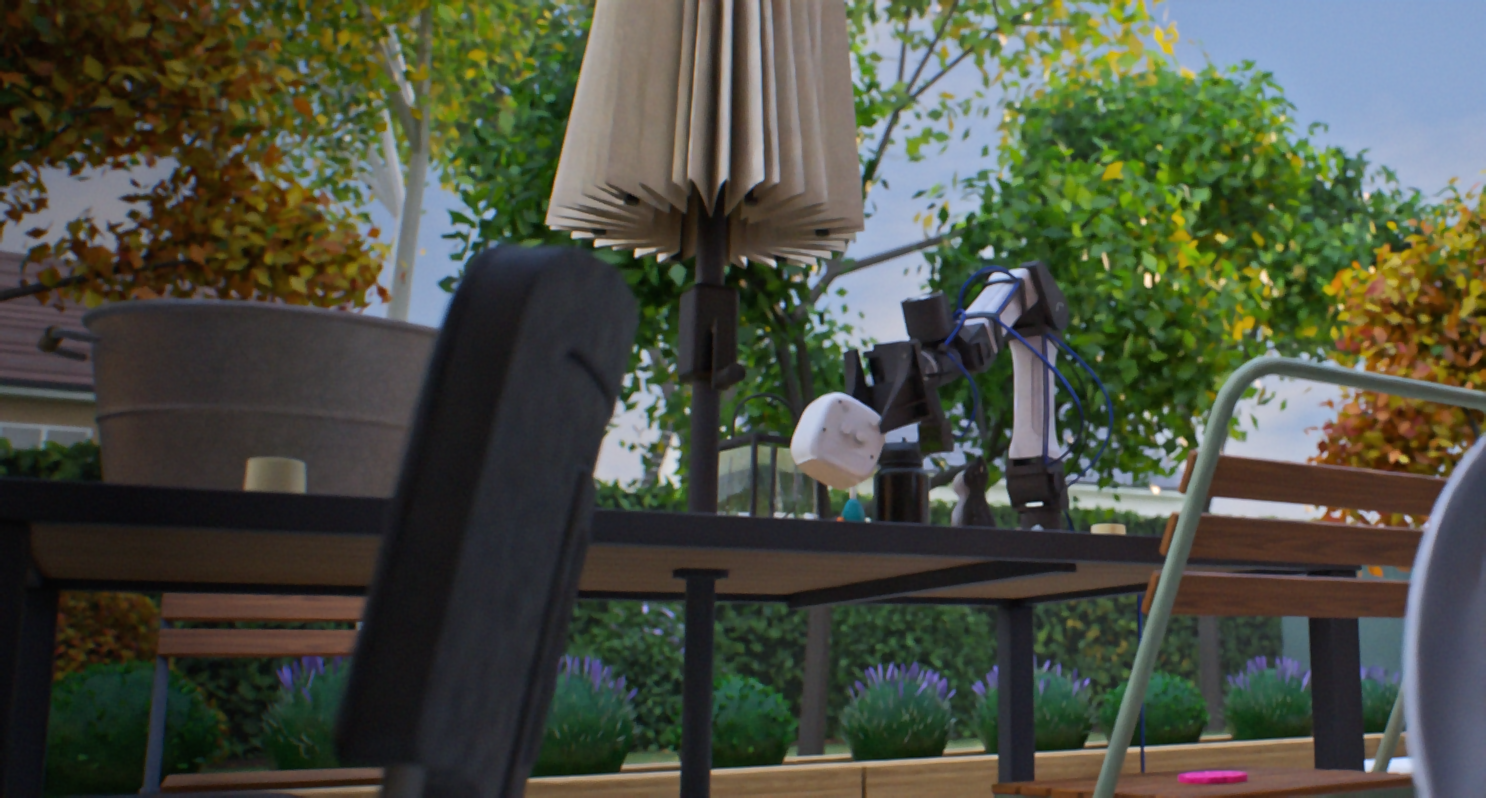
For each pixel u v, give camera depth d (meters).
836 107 1.968
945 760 3.317
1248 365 1.360
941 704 3.549
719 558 1.719
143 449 1.319
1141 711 2.390
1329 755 1.901
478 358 0.691
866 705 3.468
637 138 1.833
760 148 1.805
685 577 1.896
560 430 0.793
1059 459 2.107
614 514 1.392
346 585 2.005
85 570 1.707
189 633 2.149
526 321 0.707
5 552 1.114
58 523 1.144
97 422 1.356
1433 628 0.687
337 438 1.374
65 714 2.502
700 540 1.437
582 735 2.984
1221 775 1.550
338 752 0.645
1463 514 0.713
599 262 0.802
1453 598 0.695
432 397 0.680
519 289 0.708
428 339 1.443
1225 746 3.787
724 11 1.877
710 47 1.890
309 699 2.727
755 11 1.868
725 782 3.013
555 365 0.757
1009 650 2.588
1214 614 1.463
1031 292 2.167
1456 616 0.692
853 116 2.005
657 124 1.823
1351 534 1.544
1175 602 1.425
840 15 2.029
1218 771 1.612
